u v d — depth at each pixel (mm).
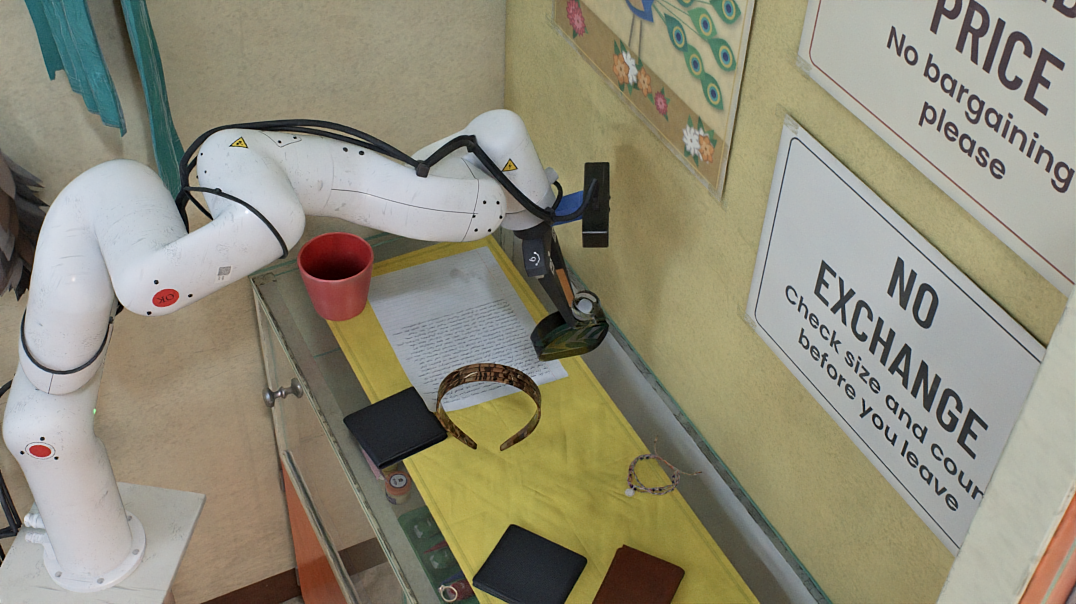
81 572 1591
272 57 1802
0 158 1634
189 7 1698
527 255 1538
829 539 1507
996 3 1018
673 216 1630
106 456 1522
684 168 1568
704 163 1508
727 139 1446
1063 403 434
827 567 1531
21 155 1727
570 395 1783
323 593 2259
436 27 1892
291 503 2301
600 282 1898
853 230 1279
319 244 1890
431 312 1903
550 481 1674
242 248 1238
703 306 1626
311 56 1829
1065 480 444
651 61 1554
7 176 1638
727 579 1564
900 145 1175
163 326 2026
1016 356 1115
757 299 1488
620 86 1646
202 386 2146
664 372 1787
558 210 1525
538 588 1538
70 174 1779
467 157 1455
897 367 1278
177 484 2271
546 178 1509
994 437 1173
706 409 1702
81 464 1465
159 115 1621
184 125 1809
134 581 1606
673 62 1506
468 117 2028
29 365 1362
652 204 1673
